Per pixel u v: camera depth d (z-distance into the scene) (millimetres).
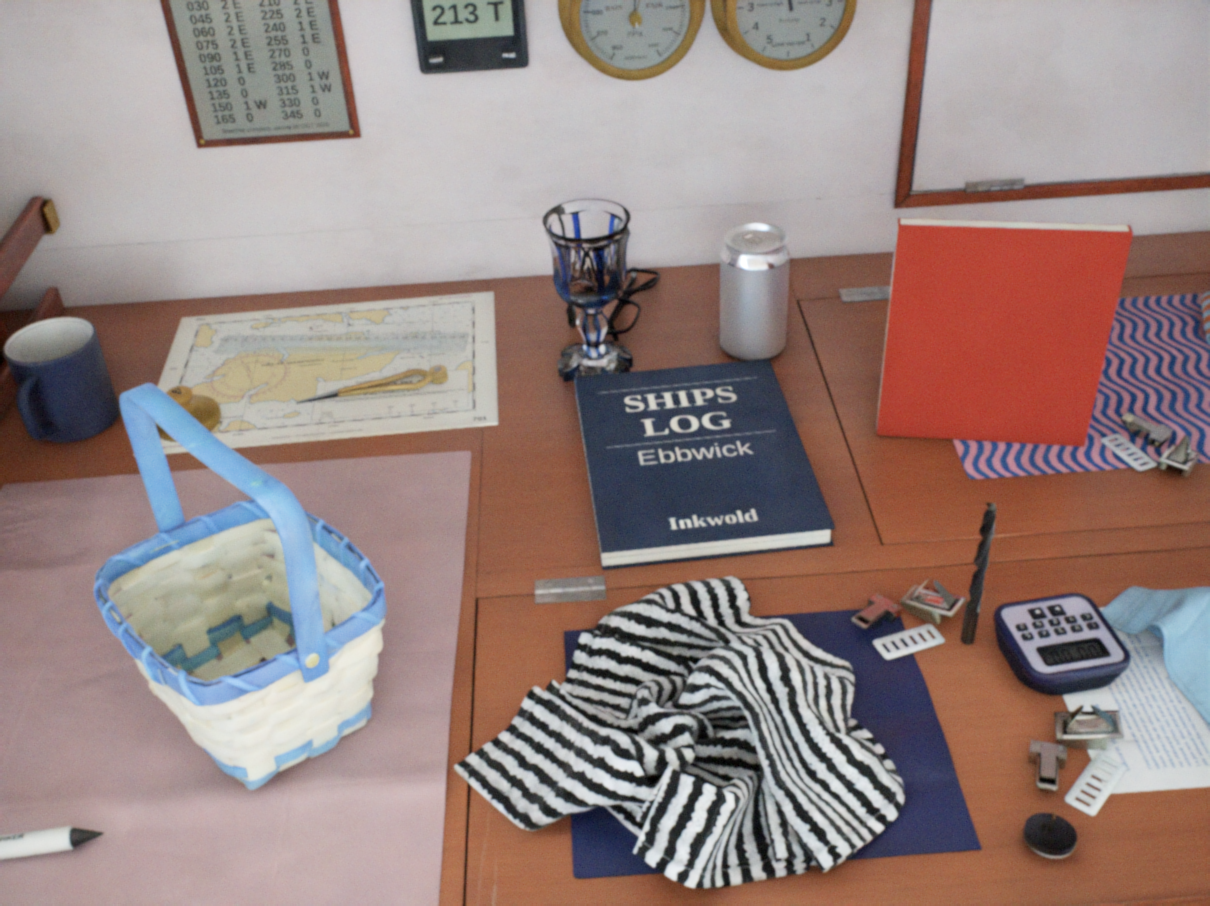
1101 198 1392
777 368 1240
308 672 796
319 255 1387
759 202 1375
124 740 897
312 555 750
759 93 1301
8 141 1292
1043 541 1020
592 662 919
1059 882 772
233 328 1349
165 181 1326
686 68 1281
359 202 1351
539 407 1206
